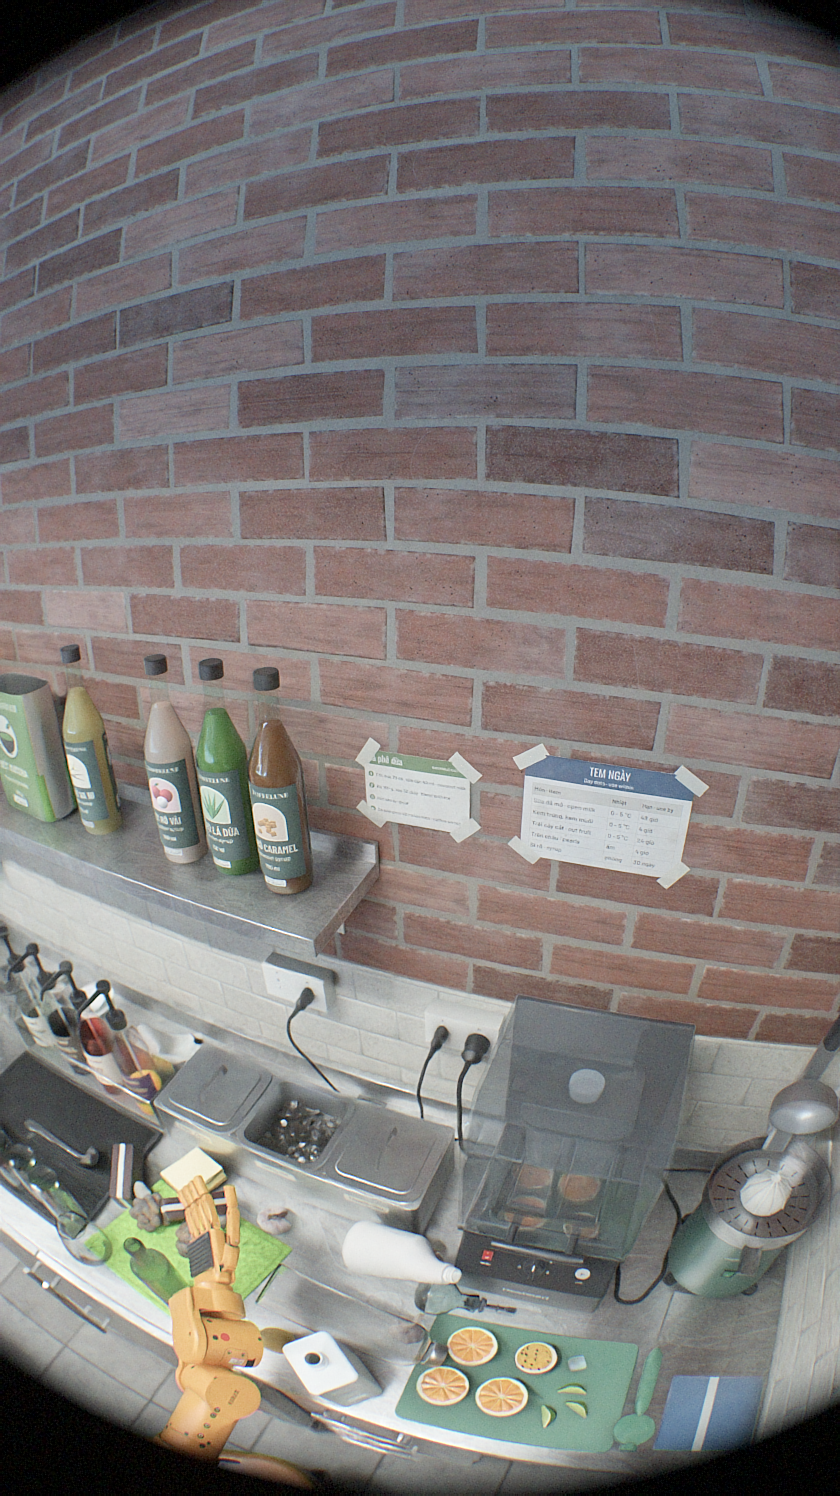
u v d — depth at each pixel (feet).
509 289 2.246
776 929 2.835
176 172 2.379
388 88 1.987
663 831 2.832
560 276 2.170
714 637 2.501
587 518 2.490
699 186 1.862
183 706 3.448
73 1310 2.714
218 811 3.038
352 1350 2.367
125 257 2.623
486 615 2.766
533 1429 1.886
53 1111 3.541
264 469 2.828
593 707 2.750
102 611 3.422
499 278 2.239
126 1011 4.579
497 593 2.715
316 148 2.194
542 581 2.640
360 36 1.888
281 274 2.472
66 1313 3.919
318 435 2.698
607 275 2.114
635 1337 2.399
